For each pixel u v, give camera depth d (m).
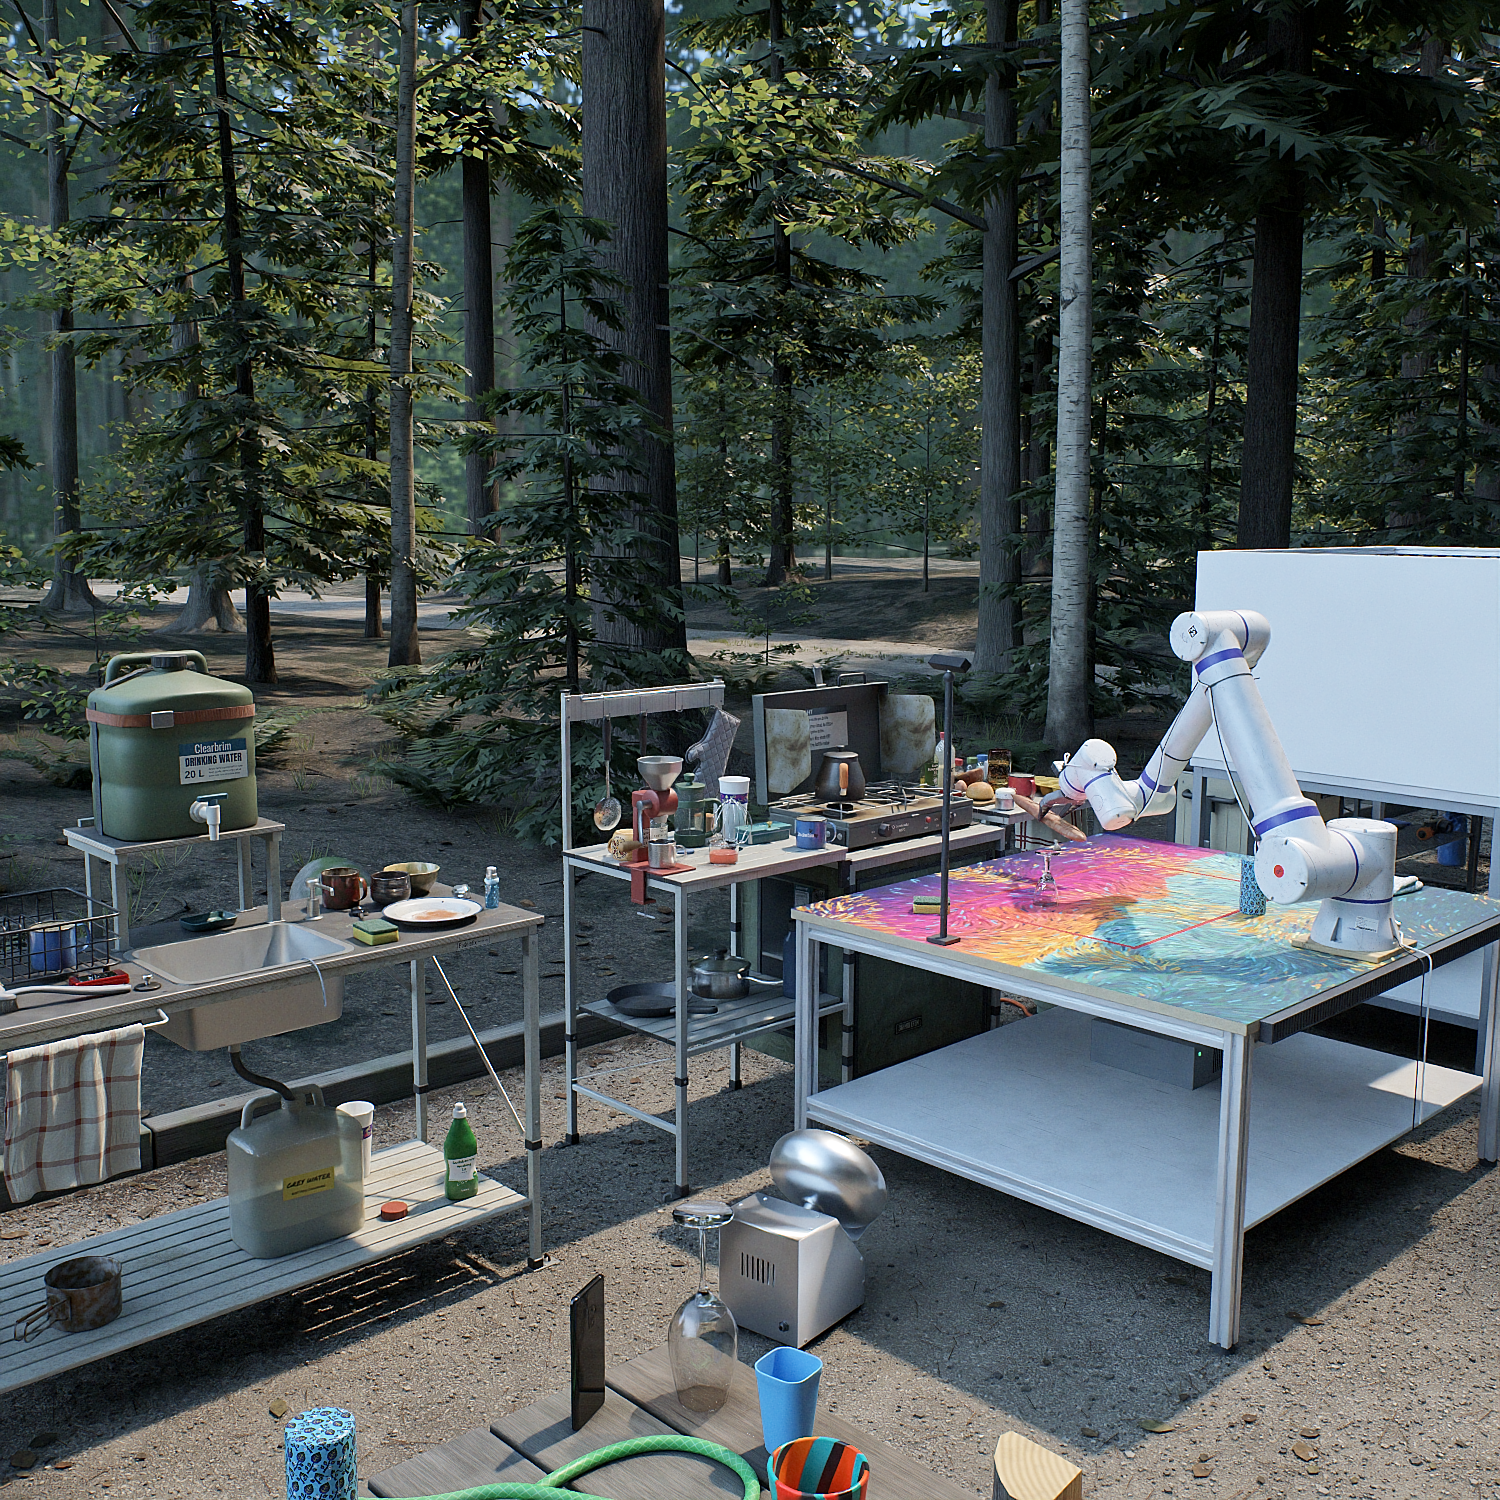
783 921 4.700
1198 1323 3.504
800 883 4.628
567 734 4.338
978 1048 4.587
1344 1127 4.010
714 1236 3.913
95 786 3.393
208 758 3.392
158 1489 2.896
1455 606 4.836
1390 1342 3.427
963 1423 3.116
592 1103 4.783
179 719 3.333
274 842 3.533
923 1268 3.752
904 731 5.078
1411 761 4.983
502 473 7.789
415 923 3.521
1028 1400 3.198
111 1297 3.136
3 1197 4.024
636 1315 3.528
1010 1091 4.249
